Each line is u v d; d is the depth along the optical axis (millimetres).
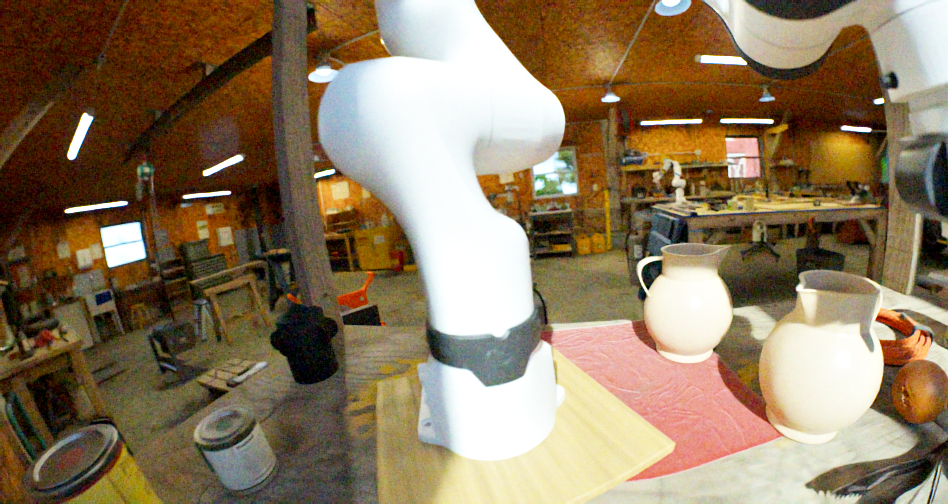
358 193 6977
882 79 79
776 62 160
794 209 1999
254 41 1313
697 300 358
